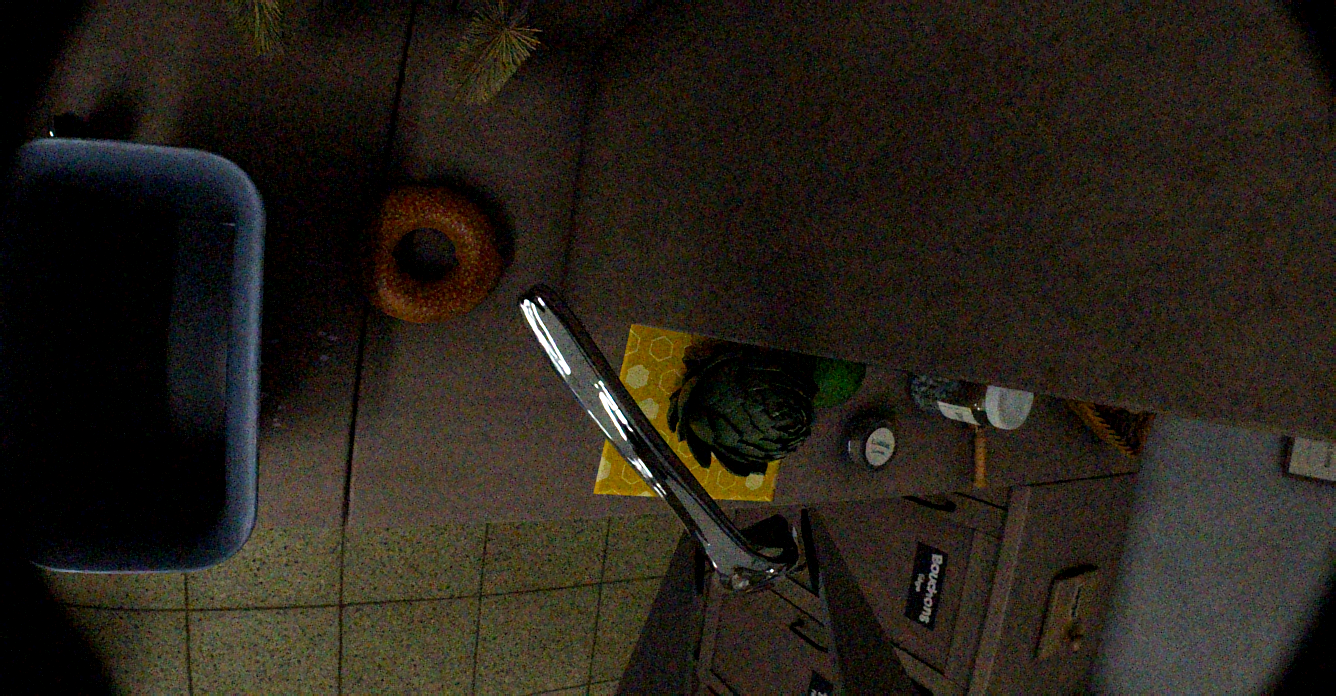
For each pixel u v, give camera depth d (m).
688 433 0.518
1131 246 0.135
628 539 1.541
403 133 0.420
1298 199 0.104
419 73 0.421
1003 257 0.164
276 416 0.395
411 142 0.423
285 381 0.397
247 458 0.275
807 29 0.248
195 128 0.355
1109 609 1.092
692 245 0.312
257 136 0.374
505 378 0.473
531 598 1.424
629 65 0.414
